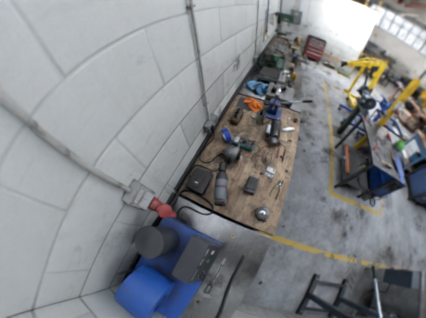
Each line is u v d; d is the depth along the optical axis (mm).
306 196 1677
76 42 171
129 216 600
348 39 2409
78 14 131
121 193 514
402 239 820
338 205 1517
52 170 232
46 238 210
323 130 2189
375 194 1309
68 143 263
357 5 1290
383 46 2648
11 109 91
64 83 198
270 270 1287
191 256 550
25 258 126
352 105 2252
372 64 1383
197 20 486
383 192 1162
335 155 1911
